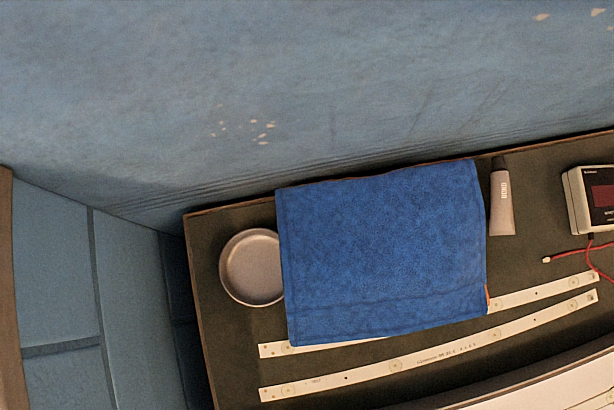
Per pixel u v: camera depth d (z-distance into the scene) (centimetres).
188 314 63.8
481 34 22.3
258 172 41.6
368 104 30.2
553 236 43.7
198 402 57.3
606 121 47.0
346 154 41.5
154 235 57.2
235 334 43.2
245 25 18.2
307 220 42.8
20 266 26.7
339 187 43.6
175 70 20.5
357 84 26.7
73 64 17.4
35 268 28.6
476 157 47.4
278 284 43.5
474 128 40.6
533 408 38.3
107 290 40.0
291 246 41.2
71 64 17.3
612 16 20.9
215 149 33.0
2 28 13.2
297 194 44.1
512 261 43.4
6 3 12.0
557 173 45.6
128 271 46.2
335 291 41.3
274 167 41.1
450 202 39.3
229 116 27.6
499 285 42.8
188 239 46.8
